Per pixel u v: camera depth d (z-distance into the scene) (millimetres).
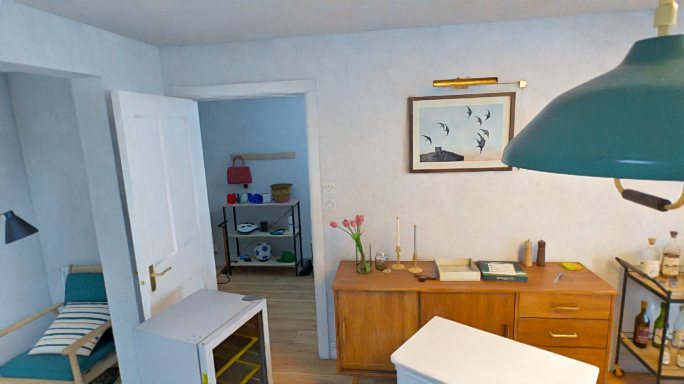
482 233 2625
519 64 2391
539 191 2522
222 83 2665
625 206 2468
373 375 2445
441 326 2009
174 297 2409
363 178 2662
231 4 1813
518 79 2408
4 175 2844
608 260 2548
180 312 1989
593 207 2496
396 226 2697
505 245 2620
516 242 2606
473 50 2410
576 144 447
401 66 2486
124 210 2307
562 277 2338
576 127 461
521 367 1657
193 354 1711
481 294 2254
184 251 2527
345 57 2522
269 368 2165
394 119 2557
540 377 1589
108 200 2288
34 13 1741
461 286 2275
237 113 4634
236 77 2644
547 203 2530
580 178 2472
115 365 2990
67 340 2487
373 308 2387
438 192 2611
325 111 2608
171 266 2353
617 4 2107
